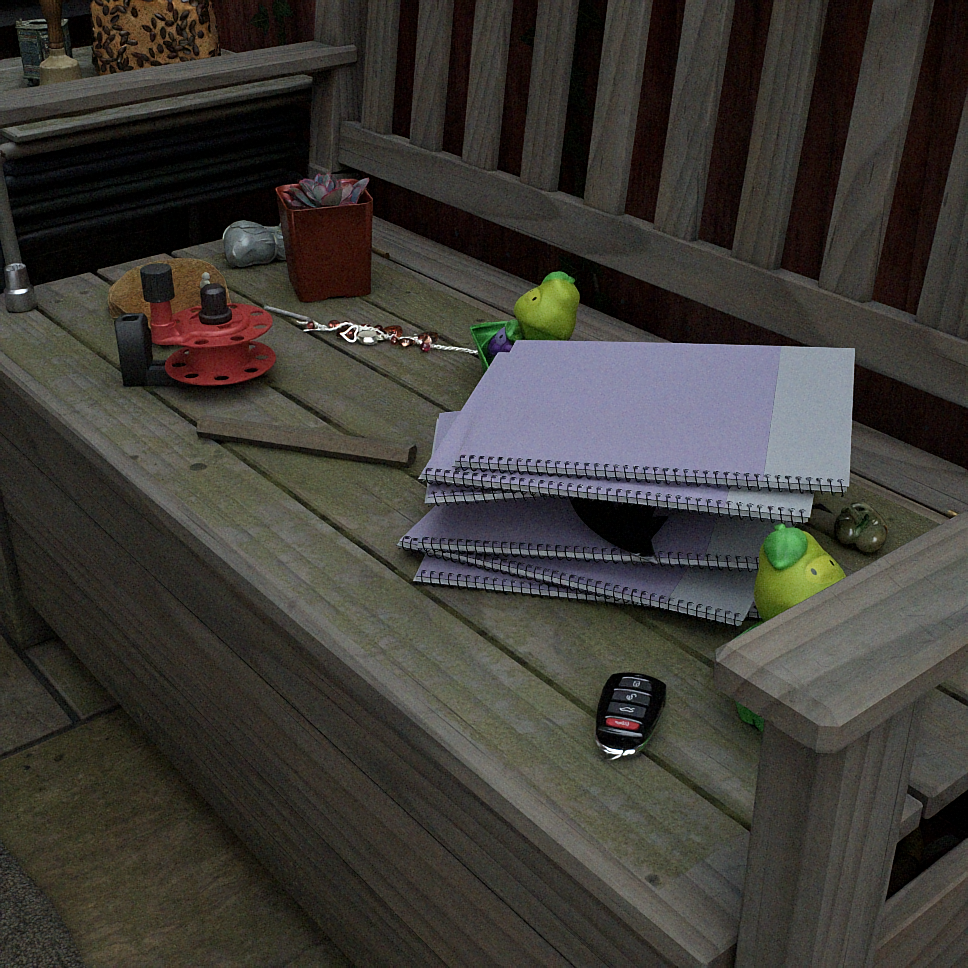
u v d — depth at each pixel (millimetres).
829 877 582
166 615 1208
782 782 586
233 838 1352
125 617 1306
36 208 1599
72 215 1663
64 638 1510
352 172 1667
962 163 1009
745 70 1282
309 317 1368
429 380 1230
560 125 1347
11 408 1390
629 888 693
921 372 1067
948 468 1081
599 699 829
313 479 1071
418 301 1399
